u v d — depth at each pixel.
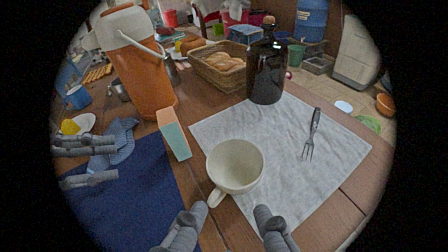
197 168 0.312
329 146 0.310
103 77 0.752
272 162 0.301
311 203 0.238
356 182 0.248
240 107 0.435
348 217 0.211
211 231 0.228
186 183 0.291
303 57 2.229
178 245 0.077
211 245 0.214
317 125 0.344
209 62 0.579
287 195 0.253
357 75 1.543
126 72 0.326
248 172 0.284
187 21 5.994
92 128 0.428
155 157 0.342
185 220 0.099
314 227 0.212
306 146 0.318
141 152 0.357
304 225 0.217
